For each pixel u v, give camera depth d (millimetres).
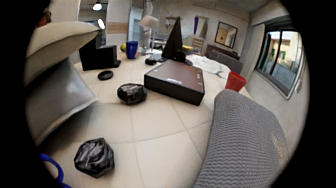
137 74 367
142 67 445
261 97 873
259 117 106
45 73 61
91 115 153
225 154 68
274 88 570
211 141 113
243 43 1851
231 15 1584
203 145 144
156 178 84
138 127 164
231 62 1383
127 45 482
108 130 139
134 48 502
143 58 600
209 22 2105
